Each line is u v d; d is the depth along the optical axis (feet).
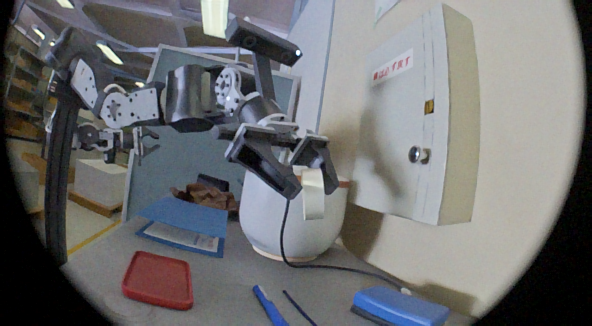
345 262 1.329
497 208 0.672
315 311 0.711
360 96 2.113
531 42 0.661
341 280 1.042
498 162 0.741
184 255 1.009
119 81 31.856
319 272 1.137
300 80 4.371
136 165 3.287
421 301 0.611
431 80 0.980
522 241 0.496
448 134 0.822
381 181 1.159
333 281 1.025
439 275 0.799
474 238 0.720
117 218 7.205
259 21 12.619
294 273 1.089
